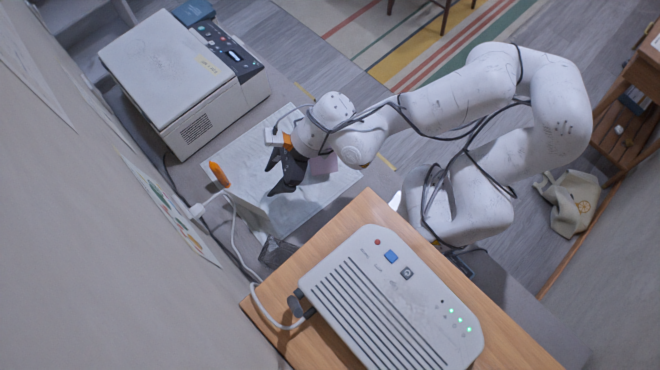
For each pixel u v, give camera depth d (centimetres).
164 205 56.3
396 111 73.0
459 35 232.0
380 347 39.4
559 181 189.6
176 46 105.2
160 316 18.2
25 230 11.9
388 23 236.8
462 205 64.6
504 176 61.8
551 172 192.9
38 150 19.5
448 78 58.2
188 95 97.9
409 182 74.3
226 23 240.6
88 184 24.8
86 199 21.7
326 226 48.3
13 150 15.9
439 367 38.3
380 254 43.5
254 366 27.3
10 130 17.3
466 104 56.3
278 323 42.2
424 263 43.1
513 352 41.5
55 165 20.7
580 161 195.2
